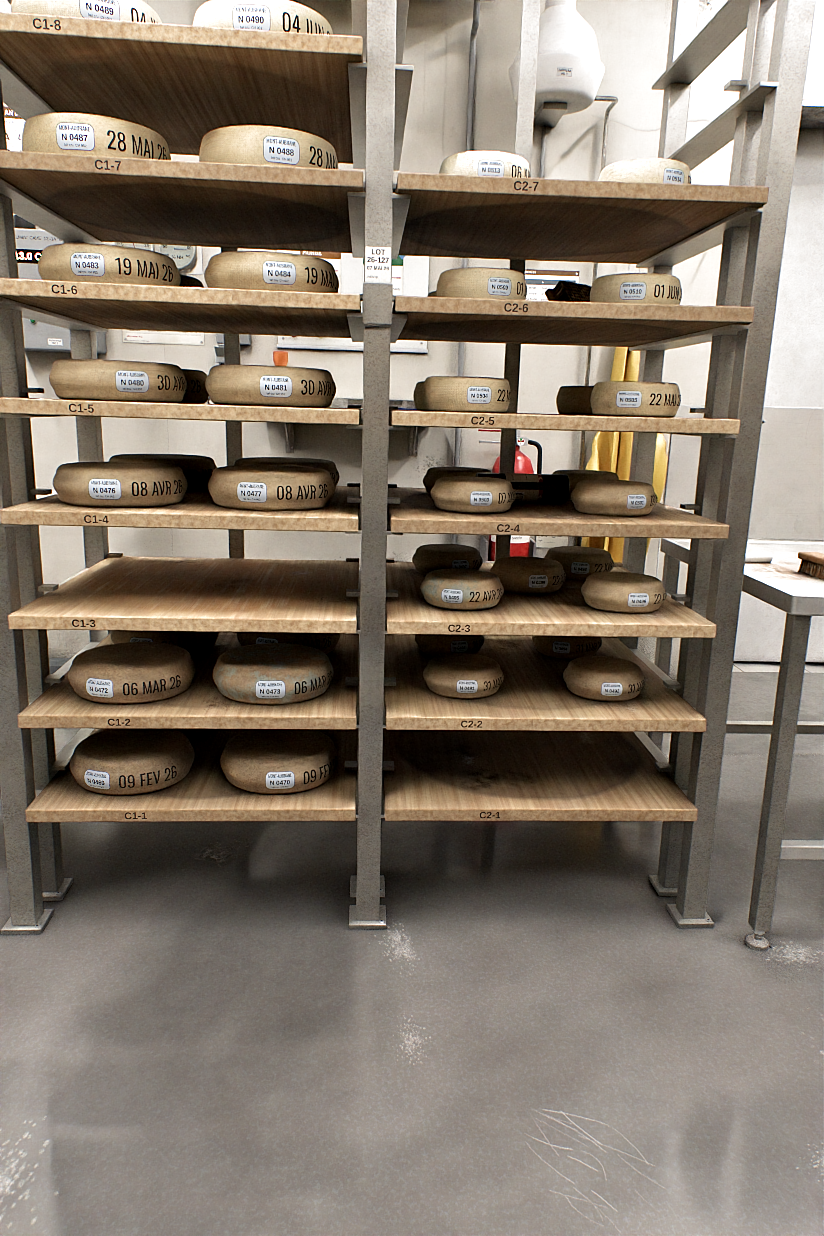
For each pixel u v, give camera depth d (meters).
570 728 1.841
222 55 1.551
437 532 1.728
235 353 2.296
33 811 1.816
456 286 1.729
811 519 2.499
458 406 1.745
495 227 1.882
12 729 1.804
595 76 2.999
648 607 1.879
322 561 2.408
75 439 3.440
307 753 1.943
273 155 1.605
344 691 1.966
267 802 1.873
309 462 2.104
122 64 1.611
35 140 1.595
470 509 1.824
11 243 1.736
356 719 1.812
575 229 1.882
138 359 3.385
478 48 3.206
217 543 3.564
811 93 3.306
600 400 1.810
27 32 1.495
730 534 1.795
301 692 1.864
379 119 1.581
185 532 3.546
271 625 1.753
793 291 3.725
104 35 1.501
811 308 3.746
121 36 1.503
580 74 2.960
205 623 1.744
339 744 2.204
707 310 1.660
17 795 1.838
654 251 2.115
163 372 1.738
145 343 3.373
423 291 3.374
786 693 1.783
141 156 1.627
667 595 2.086
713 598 1.842
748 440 1.752
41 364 3.370
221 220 1.900
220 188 1.617
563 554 2.245
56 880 2.030
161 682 1.847
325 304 1.618
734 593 1.824
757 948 1.913
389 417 1.841
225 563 2.335
